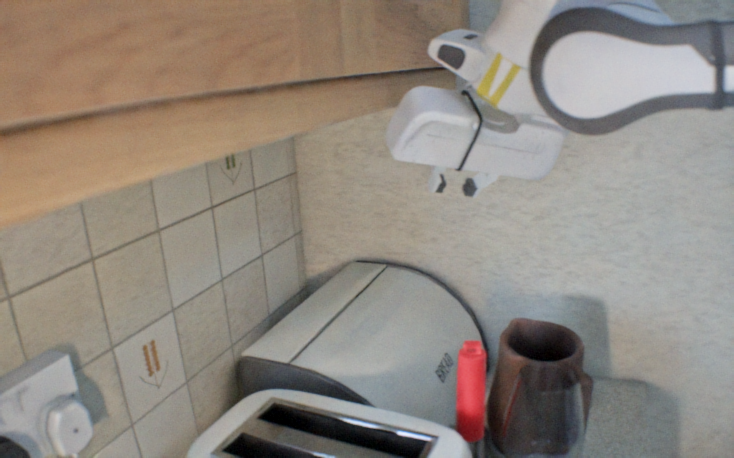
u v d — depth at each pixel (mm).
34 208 213
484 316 958
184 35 256
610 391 866
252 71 311
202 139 310
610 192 815
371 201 970
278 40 333
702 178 757
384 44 495
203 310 784
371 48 467
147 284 676
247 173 861
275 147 929
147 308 678
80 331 581
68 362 530
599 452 729
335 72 408
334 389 633
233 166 825
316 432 558
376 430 524
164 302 707
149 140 271
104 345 614
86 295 587
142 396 676
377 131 926
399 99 606
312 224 1029
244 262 872
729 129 722
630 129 776
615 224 827
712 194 758
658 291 831
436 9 639
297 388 654
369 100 529
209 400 808
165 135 282
